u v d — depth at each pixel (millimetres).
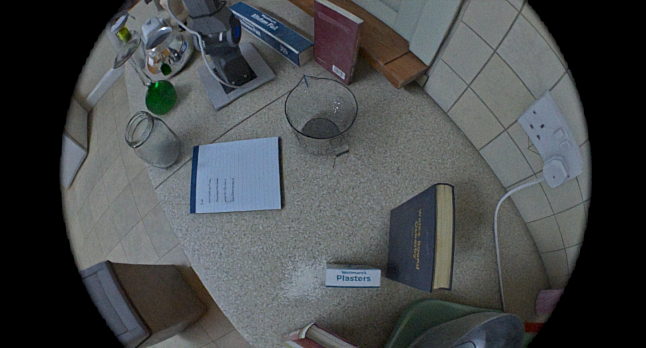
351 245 421
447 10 311
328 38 433
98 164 1376
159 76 492
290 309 384
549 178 267
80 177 1330
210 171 443
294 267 407
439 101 500
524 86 280
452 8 298
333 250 417
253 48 533
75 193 1280
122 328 453
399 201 446
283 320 377
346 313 385
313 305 388
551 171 258
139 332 510
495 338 261
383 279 404
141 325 546
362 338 370
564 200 286
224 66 421
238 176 442
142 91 510
